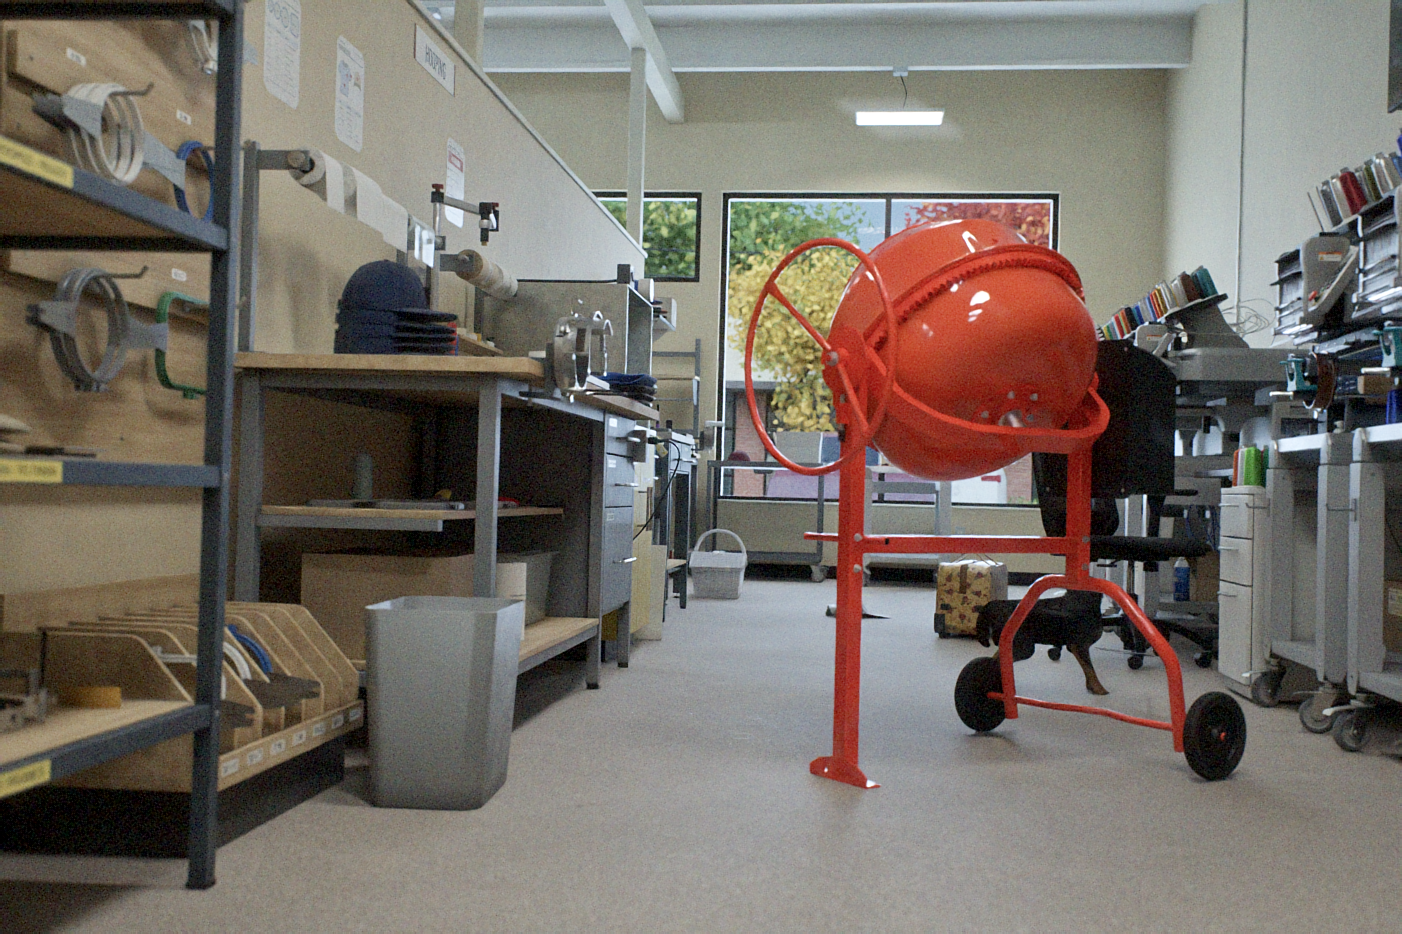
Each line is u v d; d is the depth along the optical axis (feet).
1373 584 12.513
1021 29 33.594
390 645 9.270
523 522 15.319
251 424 10.859
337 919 6.930
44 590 8.429
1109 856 8.583
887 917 7.201
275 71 11.724
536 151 20.824
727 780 10.497
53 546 8.702
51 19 7.642
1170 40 33.222
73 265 8.510
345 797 9.602
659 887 7.624
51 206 6.725
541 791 9.944
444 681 9.257
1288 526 15.166
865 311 11.064
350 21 13.369
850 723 10.568
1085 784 10.745
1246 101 27.936
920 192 36.388
